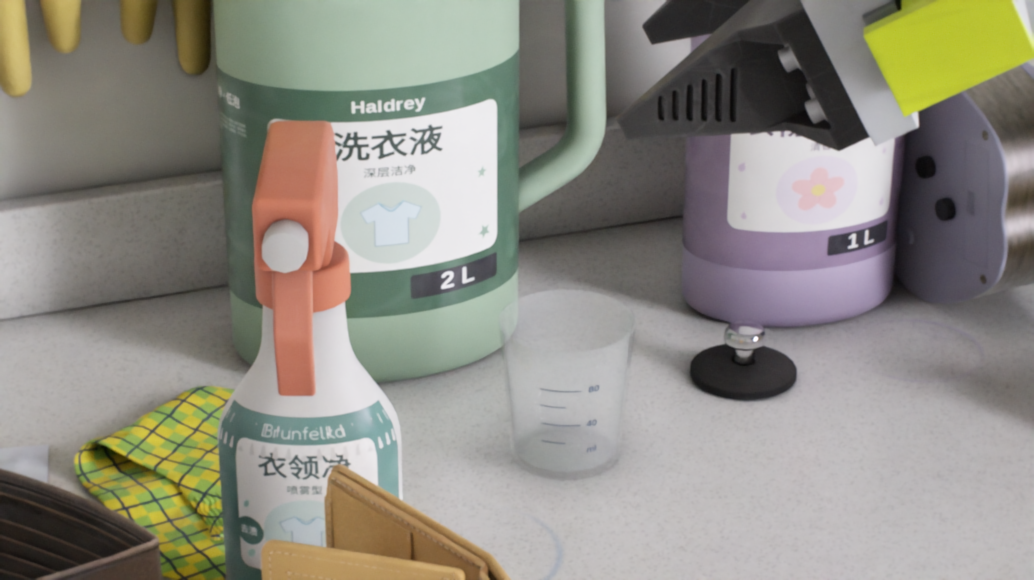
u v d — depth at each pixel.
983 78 0.528
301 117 1.091
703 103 0.587
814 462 1.092
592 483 1.076
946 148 1.191
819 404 1.140
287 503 0.923
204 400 1.121
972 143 1.171
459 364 1.166
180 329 1.209
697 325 1.213
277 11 1.071
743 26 0.568
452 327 1.154
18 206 1.197
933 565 1.016
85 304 1.229
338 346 0.911
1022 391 1.152
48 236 1.205
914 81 0.530
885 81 0.550
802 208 1.176
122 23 1.149
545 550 1.026
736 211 1.181
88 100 1.201
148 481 1.065
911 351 1.188
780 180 1.169
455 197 1.124
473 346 1.166
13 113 1.190
